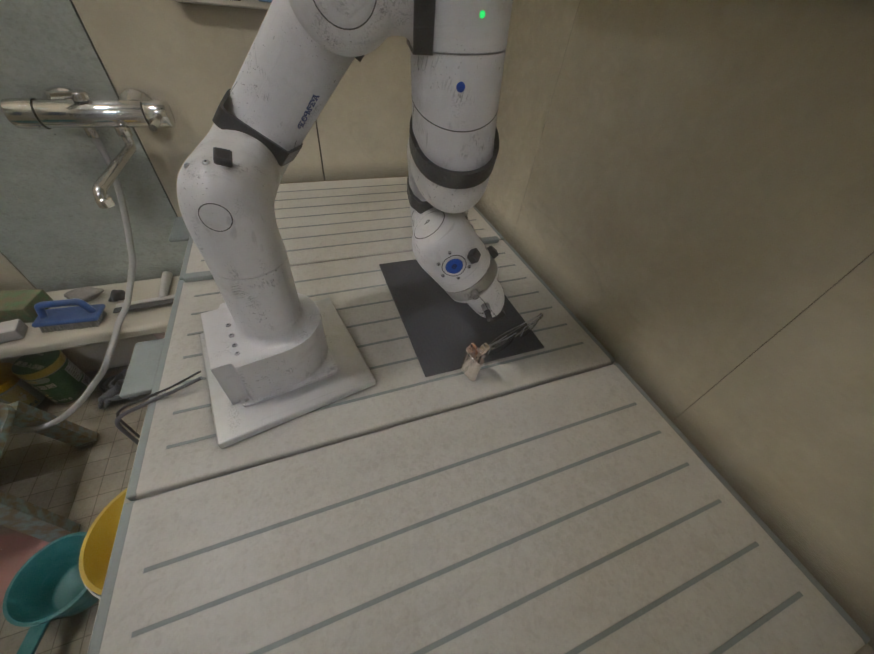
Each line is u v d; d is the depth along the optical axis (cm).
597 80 51.4
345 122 89.3
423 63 26.2
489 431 45.3
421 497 38.7
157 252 95.6
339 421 44.4
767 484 40.2
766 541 38.6
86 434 91.1
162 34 67.6
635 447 45.5
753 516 40.4
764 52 33.3
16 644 65.9
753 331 38.6
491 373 52.2
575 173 58.9
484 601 32.5
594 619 32.3
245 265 33.7
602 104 51.3
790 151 32.9
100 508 83.0
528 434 45.5
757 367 38.9
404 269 68.8
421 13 23.1
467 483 40.2
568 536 37.2
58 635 67.2
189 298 58.0
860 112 28.5
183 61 71.2
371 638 30.0
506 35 25.9
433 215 38.7
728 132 37.3
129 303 84.9
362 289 63.7
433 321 58.8
